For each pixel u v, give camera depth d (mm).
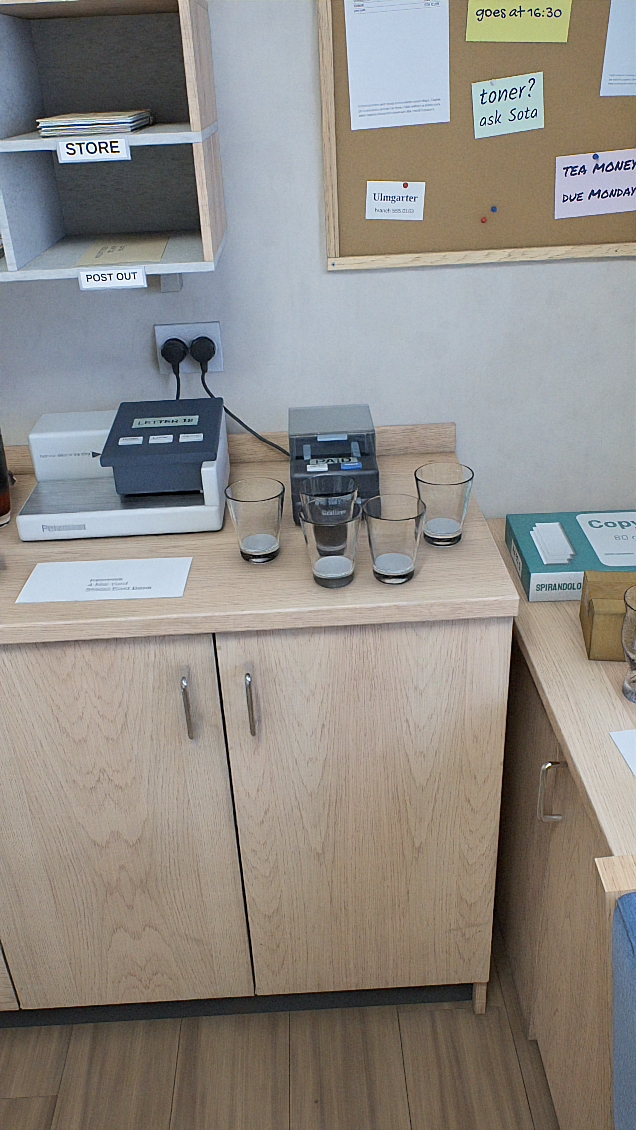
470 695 1257
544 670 1255
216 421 1413
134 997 1530
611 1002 760
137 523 1339
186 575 1241
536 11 1308
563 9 1308
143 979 1510
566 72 1347
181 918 1445
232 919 1450
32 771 1293
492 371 1568
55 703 1239
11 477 1526
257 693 1243
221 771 1305
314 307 1505
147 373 1548
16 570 1280
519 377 1574
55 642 1192
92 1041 1600
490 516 1699
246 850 1380
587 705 1183
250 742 1282
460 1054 1551
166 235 1363
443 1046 1564
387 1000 1631
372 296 1500
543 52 1334
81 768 1294
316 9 1306
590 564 1406
